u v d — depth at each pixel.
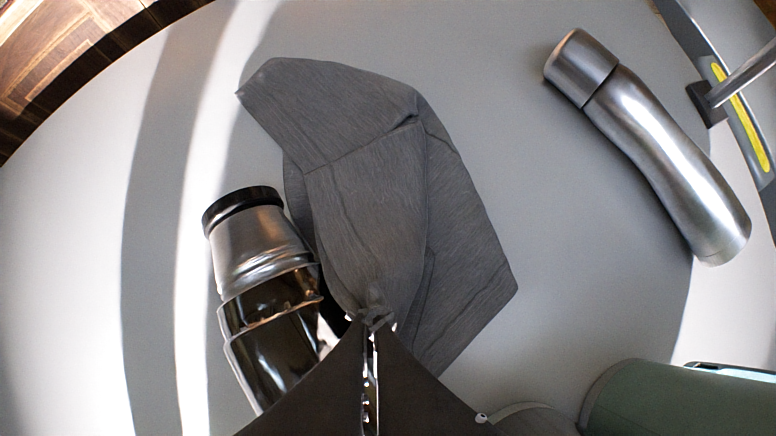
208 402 0.225
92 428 0.219
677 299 0.216
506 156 0.255
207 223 0.184
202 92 0.290
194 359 0.234
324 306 0.164
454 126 0.263
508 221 0.244
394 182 0.222
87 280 0.256
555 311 0.226
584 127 0.257
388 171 0.225
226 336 0.163
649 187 0.241
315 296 0.167
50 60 0.330
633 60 0.272
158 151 0.279
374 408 0.149
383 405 0.087
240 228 0.179
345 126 0.255
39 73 0.333
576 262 0.233
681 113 0.255
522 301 0.230
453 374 0.222
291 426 0.075
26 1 0.200
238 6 0.318
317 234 0.209
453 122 0.264
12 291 0.261
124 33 0.388
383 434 0.077
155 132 0.285
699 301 0.212
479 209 0.232
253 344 0.149
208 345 0.236
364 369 0.114
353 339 0.118
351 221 0.211
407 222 0.205
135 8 0.358
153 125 0.287
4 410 0.220
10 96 0.319
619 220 0.237
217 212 0.181
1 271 0.270
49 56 0.323
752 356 0.186
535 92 0.267
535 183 0.249
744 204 0.226
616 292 0.224
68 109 0.315
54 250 0.267
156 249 0.257
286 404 0.083
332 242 0.197
